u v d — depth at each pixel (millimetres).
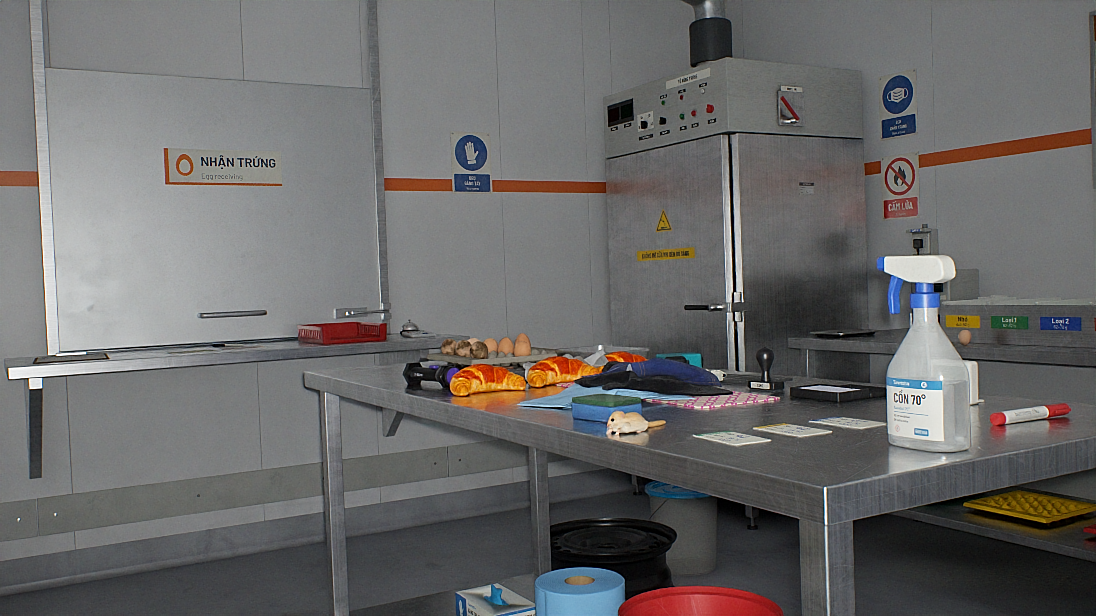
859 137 4307
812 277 4174
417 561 3777
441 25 4396
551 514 4447
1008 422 1294
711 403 1594
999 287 3858
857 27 4411
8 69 3559
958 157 3989
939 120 4060
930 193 4116
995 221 3859
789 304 4110
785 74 4090
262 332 3980
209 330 3878
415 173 4340
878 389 1677
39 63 3564
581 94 4762
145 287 3760
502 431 1570
